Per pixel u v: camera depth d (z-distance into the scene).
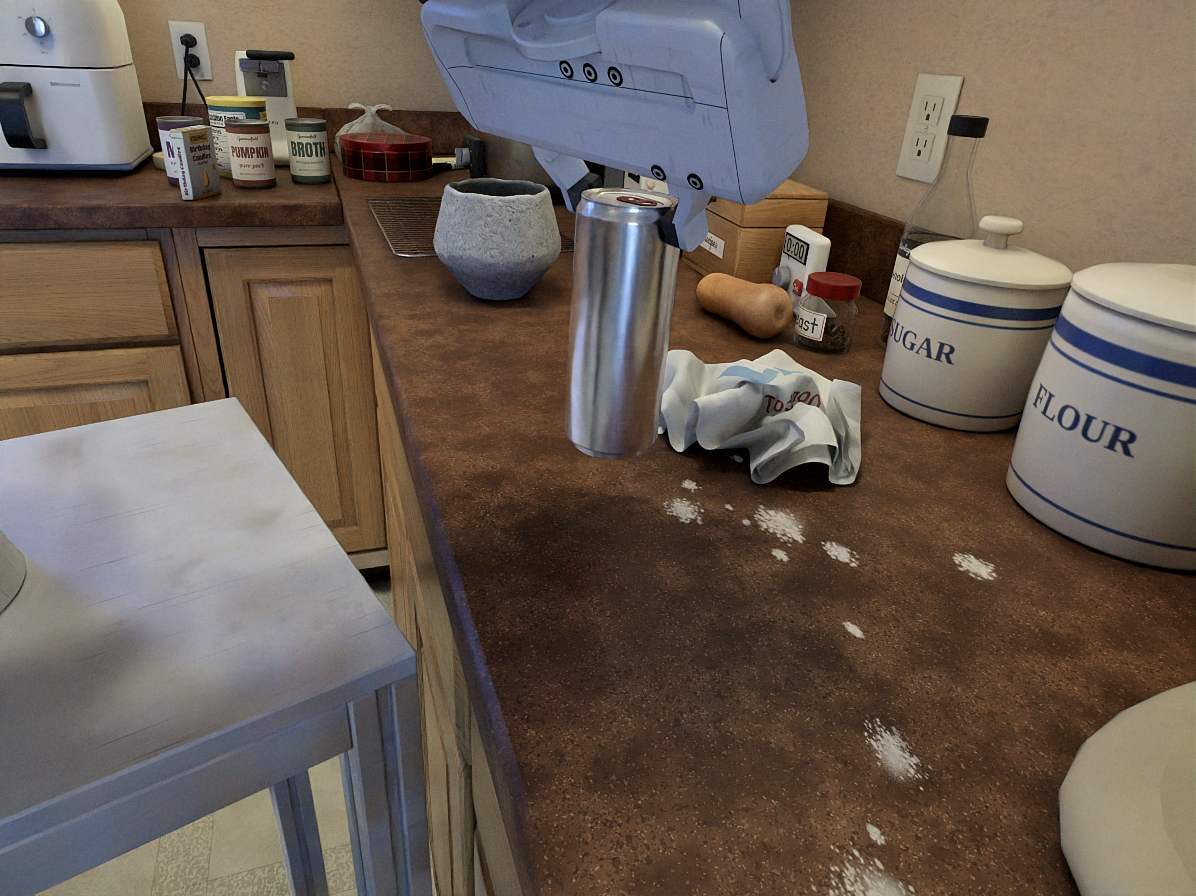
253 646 0.417
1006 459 0.599
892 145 0.942
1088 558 0.483
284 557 0.488
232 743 0.372
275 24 1.703
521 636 0.390
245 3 1.668
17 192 1.251
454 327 0.796
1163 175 0.647
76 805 0.336
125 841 0.361
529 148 1.374
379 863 0.475
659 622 0.406
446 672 0.616
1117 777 0.293
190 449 0.603
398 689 0.424
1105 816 0.279
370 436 1.585
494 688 0.358
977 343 0.602
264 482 0.566
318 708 0.395
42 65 1.283
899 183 0.937
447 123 1.894
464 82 0.392
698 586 0.435
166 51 1.660
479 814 0.511
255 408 1.479
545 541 0.466
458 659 0.558
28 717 0.367
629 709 0.352
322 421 1.537
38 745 0.353
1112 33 0.675
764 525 0.494
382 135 1.613
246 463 0.589
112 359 1.331
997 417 0.631
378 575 1.835
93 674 0.393
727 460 0.571
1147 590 0.456
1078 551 0.489
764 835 0.299
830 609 0.424
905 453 0.598
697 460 0.569
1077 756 0.316
